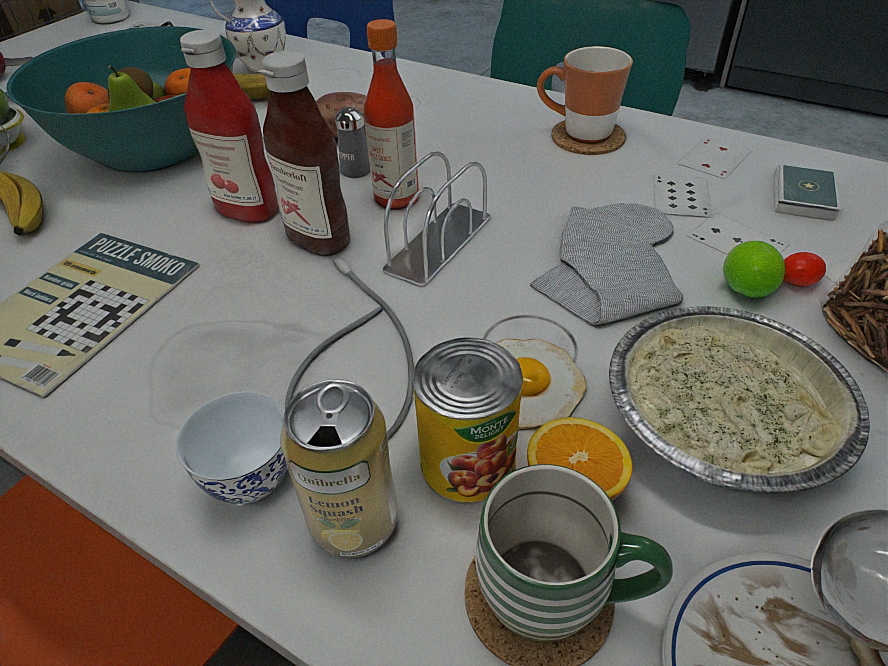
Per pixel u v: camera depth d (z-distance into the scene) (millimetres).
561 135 901
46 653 724
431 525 487
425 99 1010
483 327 638
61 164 899
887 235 559
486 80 1053
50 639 736
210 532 488
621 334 625
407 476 518
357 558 470
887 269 552
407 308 662
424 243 657
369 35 668
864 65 2366
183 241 759
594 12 1189
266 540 482
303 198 683
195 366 613
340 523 425
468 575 452
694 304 653
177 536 487
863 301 581
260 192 753
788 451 487
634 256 701
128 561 799
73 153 921
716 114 2525
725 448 486
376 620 437
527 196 804
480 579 399
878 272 566
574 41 1227
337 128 816
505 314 651
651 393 523
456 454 457
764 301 652
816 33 2384
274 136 649
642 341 558
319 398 409
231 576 463
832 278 673
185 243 756
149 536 487
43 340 638
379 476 415
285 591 454
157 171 877
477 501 497
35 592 776
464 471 469
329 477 389
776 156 854
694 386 528
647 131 913
